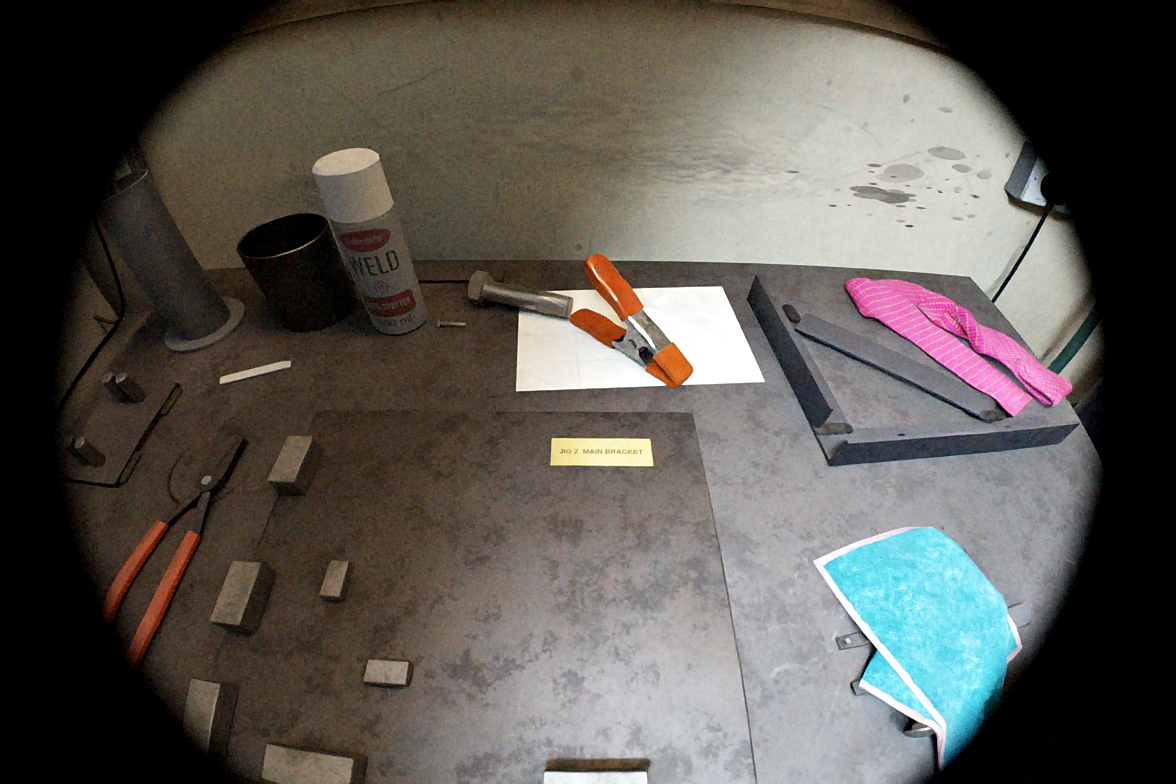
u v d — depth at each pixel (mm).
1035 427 391
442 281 590
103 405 441
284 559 338
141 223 397
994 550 351
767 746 268
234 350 509
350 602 318
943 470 406
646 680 289
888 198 622
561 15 459
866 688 278
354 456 402
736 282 599
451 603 321
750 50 483
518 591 327
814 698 286
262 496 384
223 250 691
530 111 545
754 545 361
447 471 393
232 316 542
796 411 454
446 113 544
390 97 525
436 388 470
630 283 595
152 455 409
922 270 721
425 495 378
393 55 486
